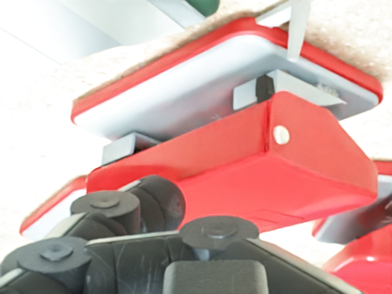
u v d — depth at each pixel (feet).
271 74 0.839
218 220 0.608
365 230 1.340
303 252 1.592
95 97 0.987
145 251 0.570
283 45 0.830
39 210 1.416
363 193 0.867
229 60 0.855
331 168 0.839
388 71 0.914
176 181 0.882
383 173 1.131
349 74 0.885
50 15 0.690
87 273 0.558
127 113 0.990
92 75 0.969
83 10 0.677
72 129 1.118
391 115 1.015
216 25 0.849
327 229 1.348
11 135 1.151
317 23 0.833
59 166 1.250
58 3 0.672
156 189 0.770
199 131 0.878
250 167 0.813
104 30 0.705
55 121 1.097
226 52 0.842
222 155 0.836
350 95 0.905
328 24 0.833
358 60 0.896
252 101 0.849
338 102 0.885
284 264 0.538
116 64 0.940
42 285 0.538
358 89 0.899
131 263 0.564
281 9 0.792
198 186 0.872
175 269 0.391
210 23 0.846
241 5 0.811
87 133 1.128
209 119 0.986
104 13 0.680
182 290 0.372
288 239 1.520
